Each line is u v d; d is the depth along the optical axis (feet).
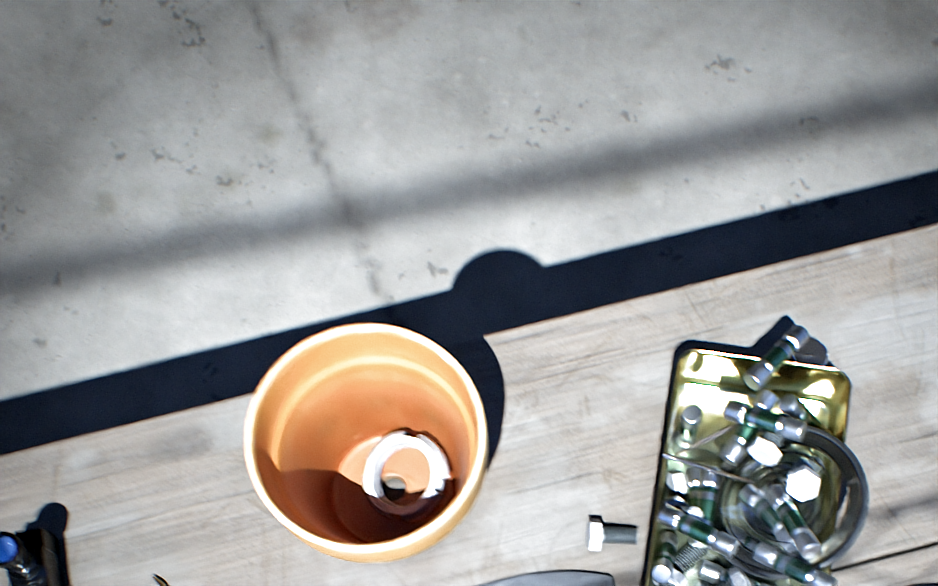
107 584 2.876
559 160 5.809
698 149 5.814
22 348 5.637
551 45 5.936
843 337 2.986
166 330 5.649
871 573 2.865
